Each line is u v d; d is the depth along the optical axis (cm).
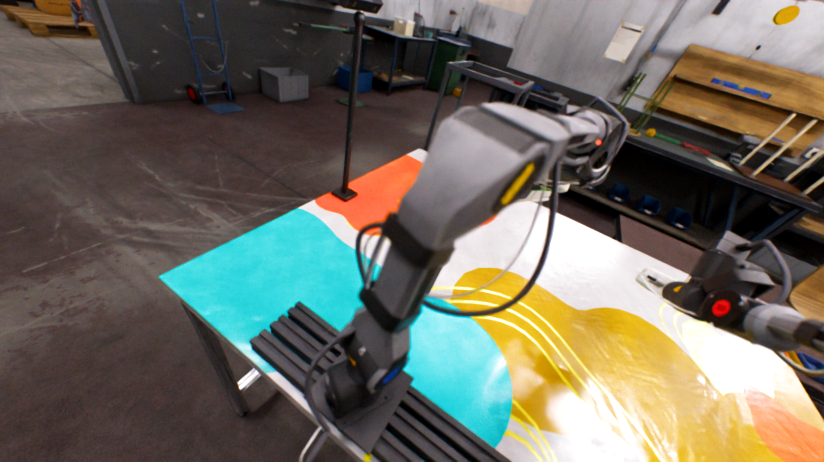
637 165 318.5
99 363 109.4
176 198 186.2
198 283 56.0
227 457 97.4
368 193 94.3
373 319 31.8
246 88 347.6
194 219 175.9
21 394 97.7
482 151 22.0
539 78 328.1
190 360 117.1
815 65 228.5
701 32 250.8
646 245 161.8
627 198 294.1
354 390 37.1
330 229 76.7
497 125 23.3
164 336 121.8
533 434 48.8
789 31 227.4
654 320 78.4
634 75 285.8
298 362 46.1
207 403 107.5
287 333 49.4
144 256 148.7
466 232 24.9
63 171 181.7
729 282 40.4
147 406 102.9
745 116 259.0
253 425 105.6
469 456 42.4
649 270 54.7
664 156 249.3
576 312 73.8
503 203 23.2
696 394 62.7
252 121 296.8
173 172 205.5
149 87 270.6
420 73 671.5
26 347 108.0
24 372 102.3
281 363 45.5
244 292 56.8
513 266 82.4
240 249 64.7
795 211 223.8
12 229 143.4
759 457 54.9
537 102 289.4
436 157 23.9
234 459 97.4
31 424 92.8
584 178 46.9
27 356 106.0
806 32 223.6
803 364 112.3
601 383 59.4
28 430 91.6
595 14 280.0
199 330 66.0
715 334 79.7
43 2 358.1
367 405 42.2
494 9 717.9
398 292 27.6
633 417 55.3
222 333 49.8
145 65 260.6
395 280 27.6
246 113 308.3
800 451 57.9
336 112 372.3
